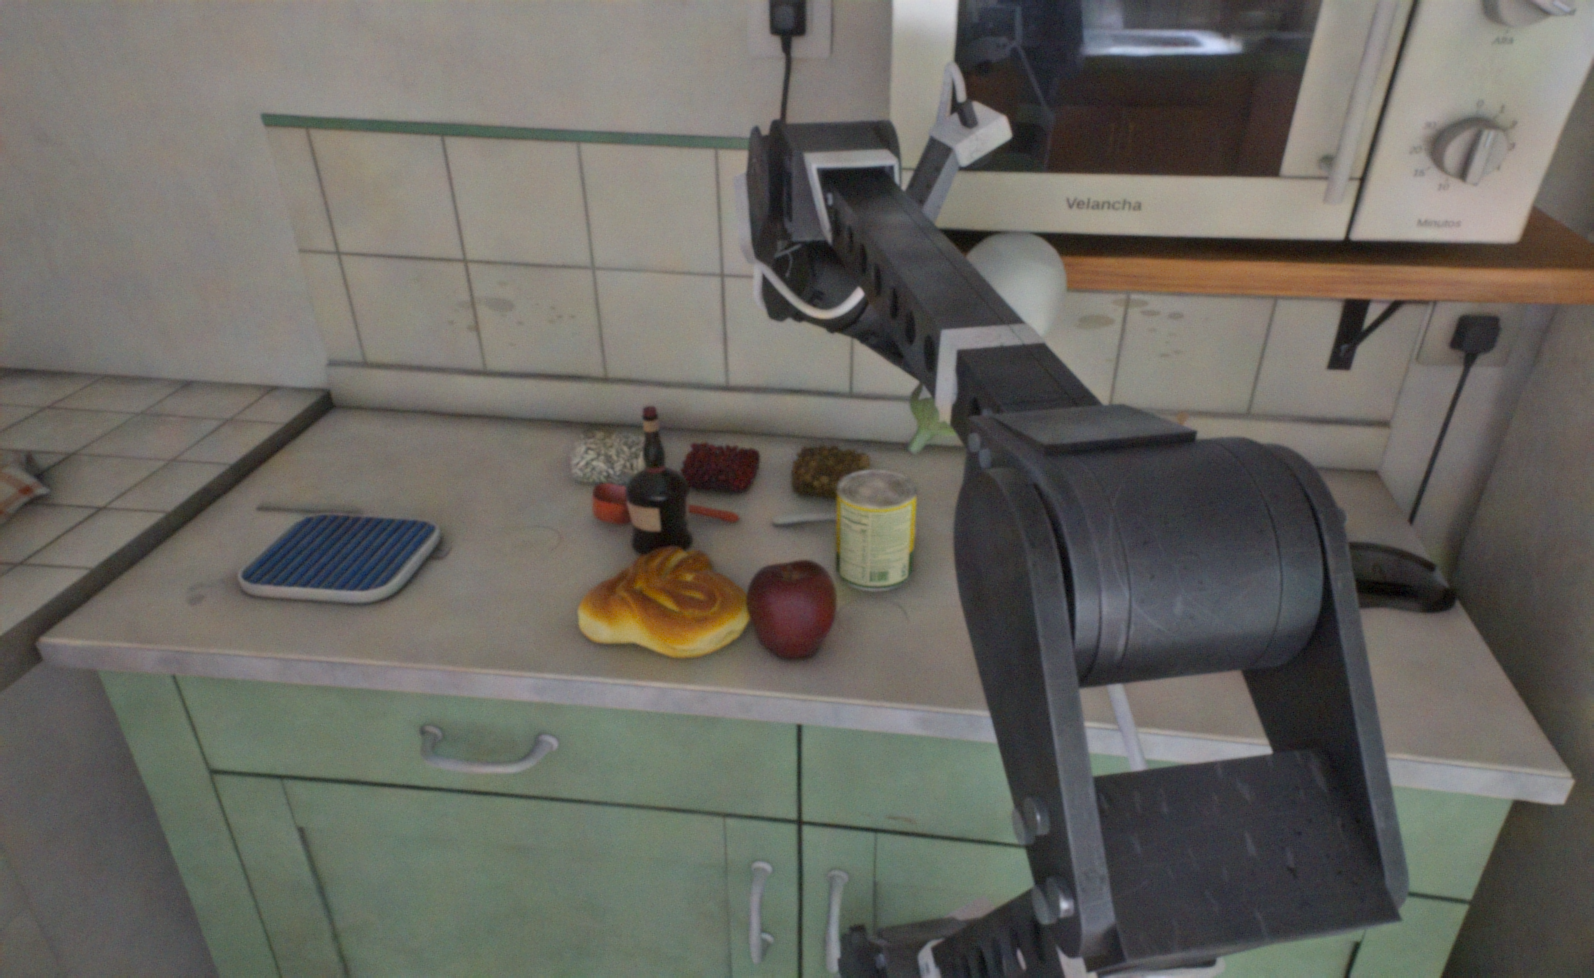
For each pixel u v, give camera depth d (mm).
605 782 1097
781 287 677
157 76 1288
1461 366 1264
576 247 1319
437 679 1007
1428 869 1012
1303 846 286
